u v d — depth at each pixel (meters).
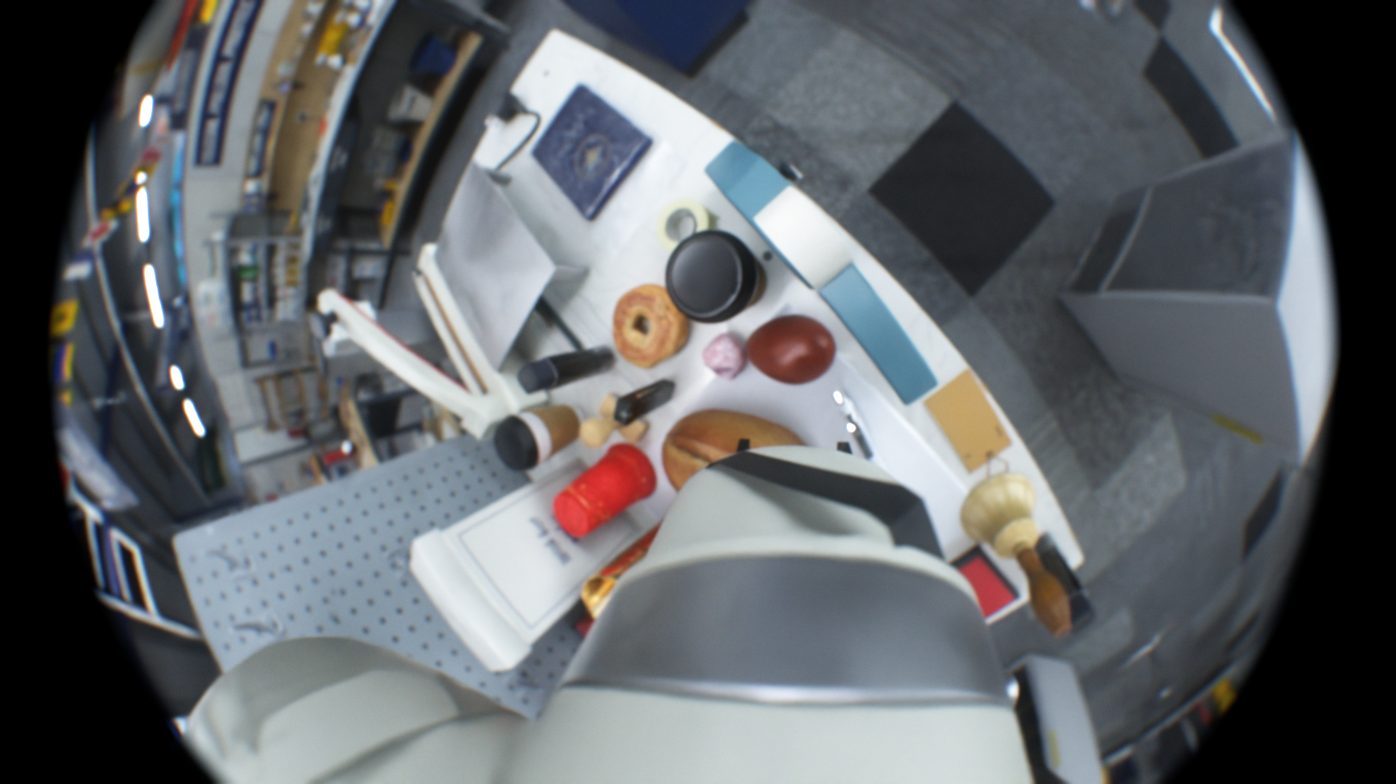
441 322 0.446
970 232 0.881
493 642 0.205
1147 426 0.603
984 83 0.740
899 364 0.193
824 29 0.930
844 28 0.899
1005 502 0.216
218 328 1.289
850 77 0.941
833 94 0.979
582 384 0.419
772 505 0.067
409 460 0.376
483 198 0.369
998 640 0.908
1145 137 0.436
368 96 1.467
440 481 0.392
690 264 0.225
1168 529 0.488
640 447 0.395
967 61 0.744
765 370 0.272
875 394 0.282
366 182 1.980
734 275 0.212
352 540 0.252
